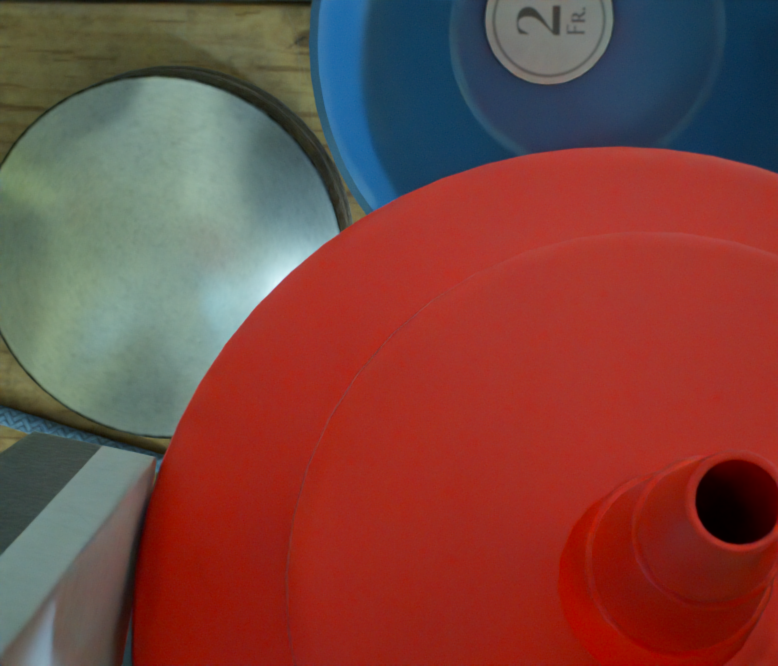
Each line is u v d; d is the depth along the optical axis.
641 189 0.105
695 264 0.093
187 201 0.389
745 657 0.088
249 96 0.390
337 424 0.091
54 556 0.083
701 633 0.078
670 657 0.081
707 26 0.385
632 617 0.080
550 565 0.089
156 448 0.428
